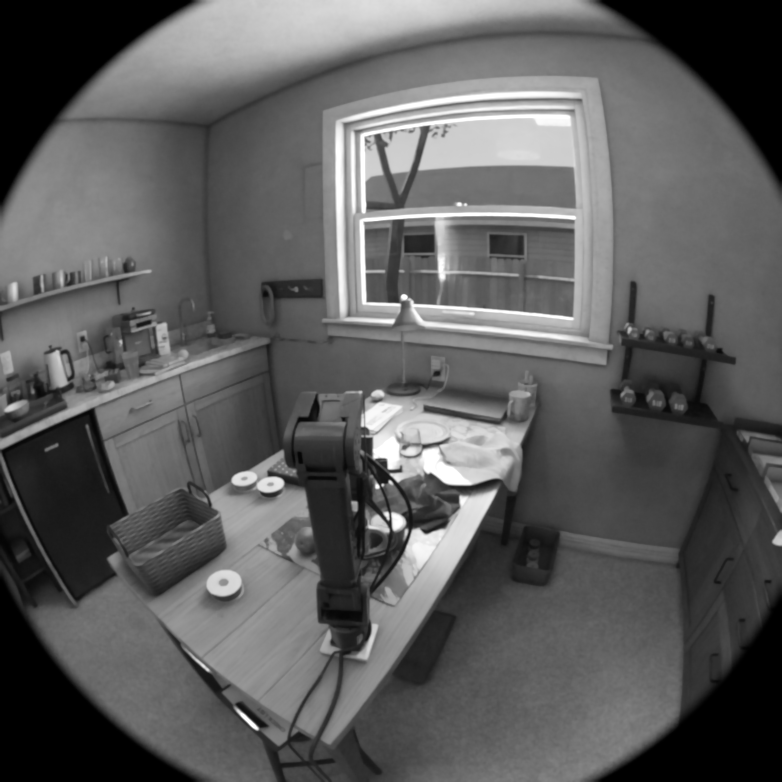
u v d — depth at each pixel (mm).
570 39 1001
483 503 972
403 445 1151
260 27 989
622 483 1539
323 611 557
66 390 1411
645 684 896
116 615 1213
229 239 2220
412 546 825
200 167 2112
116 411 1431
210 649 523
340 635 534
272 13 899
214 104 1707
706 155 933
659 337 1260
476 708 983
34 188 1108
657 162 1066
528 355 1600
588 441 1573
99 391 1380
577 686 990
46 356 1314
